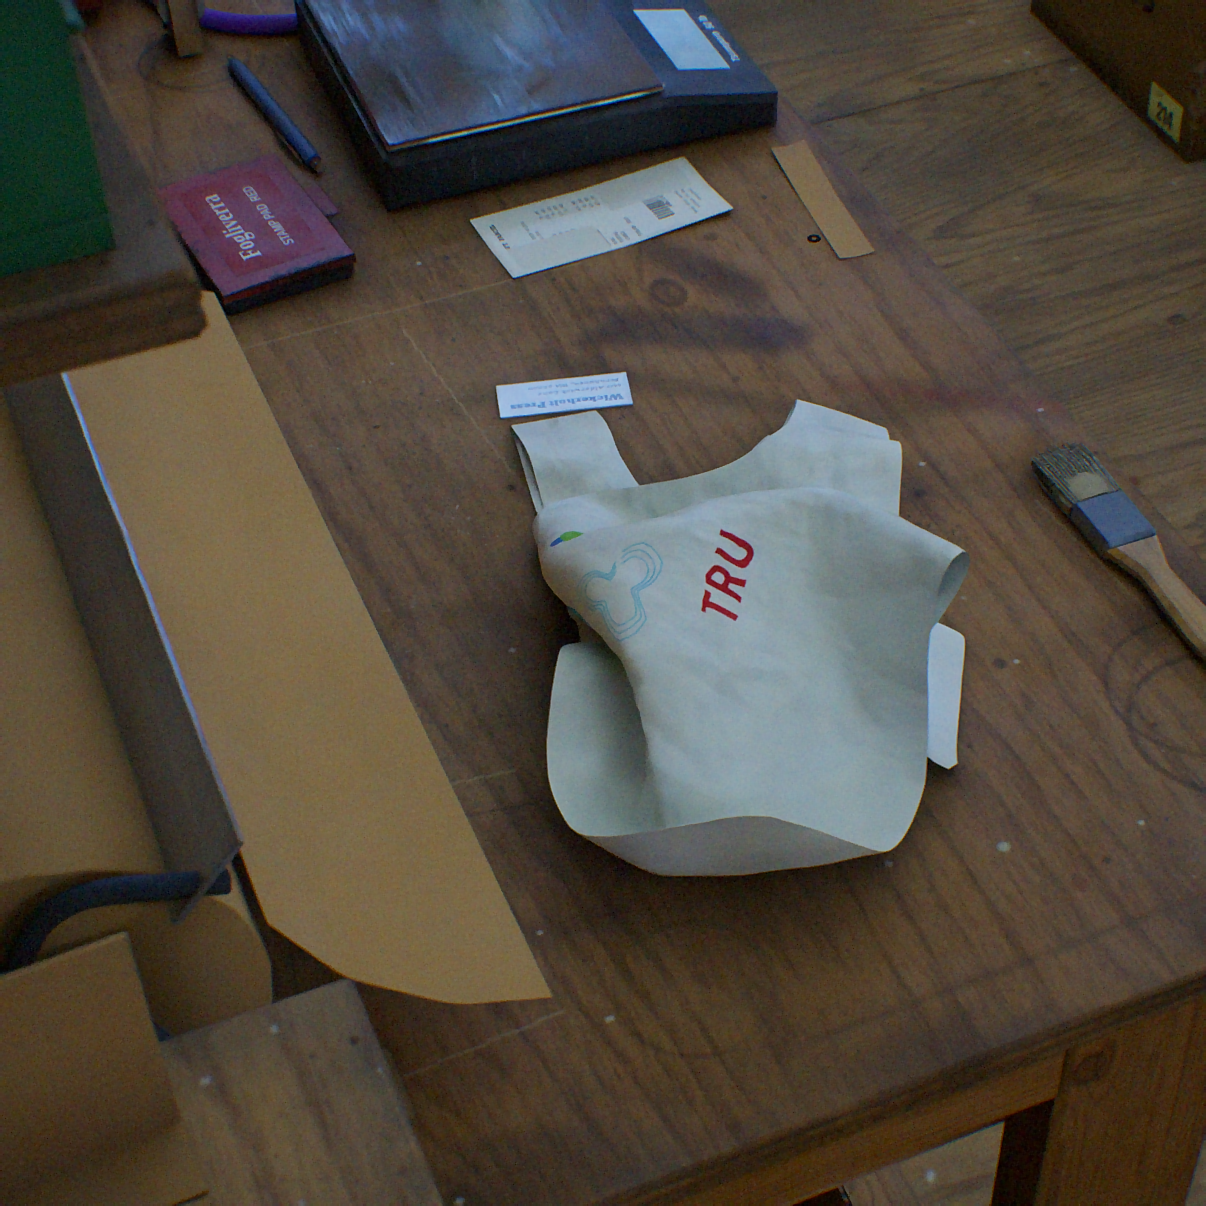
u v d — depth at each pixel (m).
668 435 1.058
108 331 0.464
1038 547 0.995
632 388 1.084
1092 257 2.614
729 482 0.987
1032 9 3.020
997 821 0.880
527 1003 0.822
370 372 1.098
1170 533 0.999
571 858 0.871
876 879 0.860
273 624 0.875
